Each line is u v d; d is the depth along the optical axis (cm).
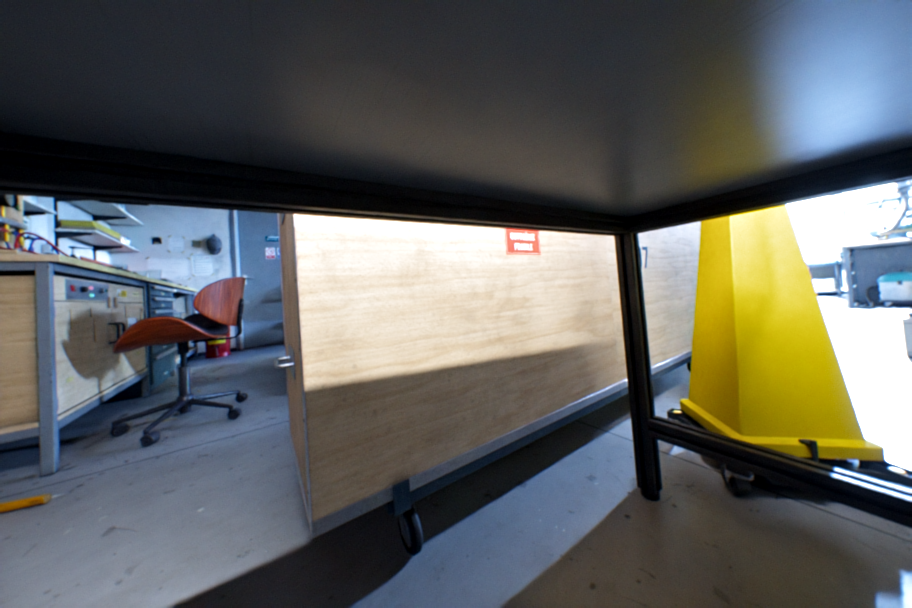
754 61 24.0
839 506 72.8
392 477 65.1
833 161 48.8
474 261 82.1
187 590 63.3
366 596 59.3
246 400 188.8
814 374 77.7
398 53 20.6
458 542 70.4
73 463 122.8
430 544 70.4
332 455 58.7
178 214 382.2
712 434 69.3
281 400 183.8
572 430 119.9
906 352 176.9
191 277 385.1
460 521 76.8
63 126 25.7
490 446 80.5
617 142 36.4
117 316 174.0
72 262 127.8
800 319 79.7
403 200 46.5
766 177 54.7
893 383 142.5
